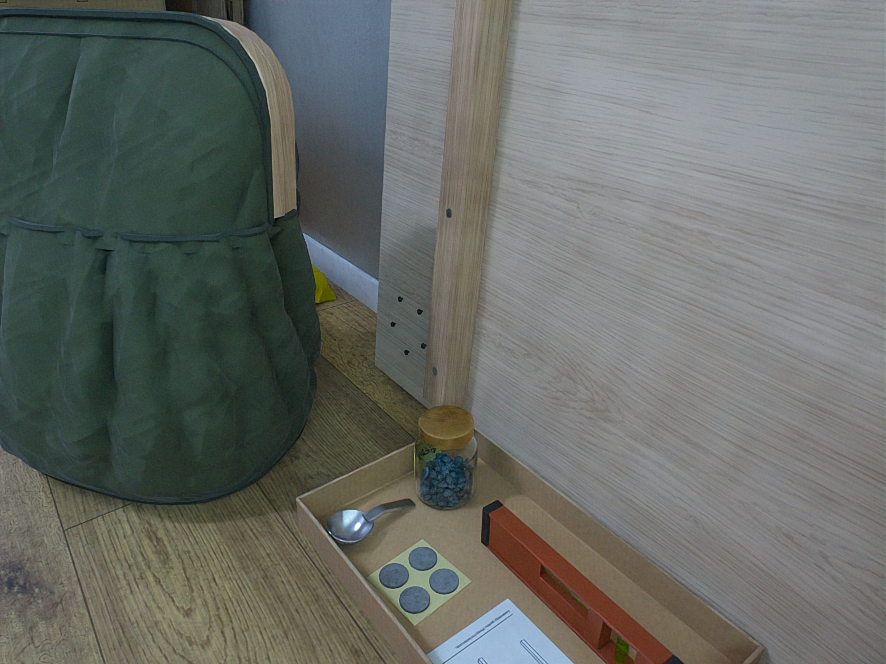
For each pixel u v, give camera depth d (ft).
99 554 2.245
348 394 3.096
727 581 1.868
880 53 1.320
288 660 1.906
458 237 2.336
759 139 1.547
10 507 2.436
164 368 2.108
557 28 1.959
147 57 2.053
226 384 2.180
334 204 3.924
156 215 2.017
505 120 2.212
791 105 1.475
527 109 2.122
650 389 1.951
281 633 1.983
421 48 2.497
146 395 2.094
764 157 1.546
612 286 1.988
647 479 2.029
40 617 2.026
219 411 2.172
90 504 2.452
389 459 2.493
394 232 2.911
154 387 2.093
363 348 3.470
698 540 1.921
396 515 2.396
